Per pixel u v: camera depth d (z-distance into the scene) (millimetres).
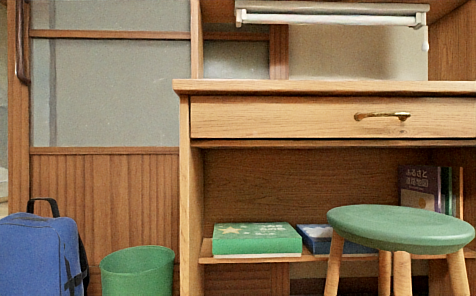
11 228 727
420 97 585
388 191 970
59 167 994
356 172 965
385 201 970
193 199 643
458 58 862
